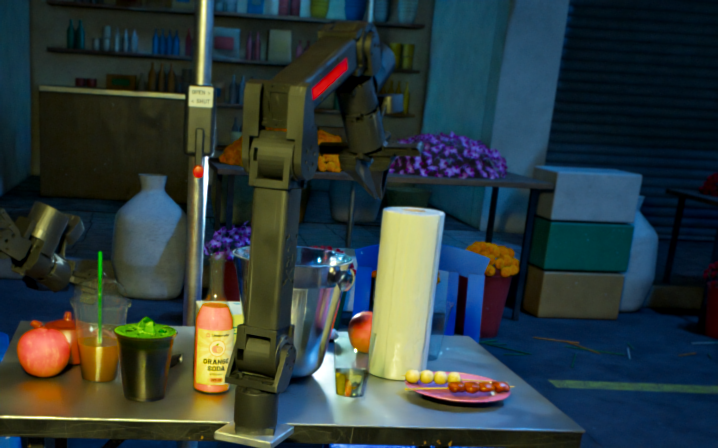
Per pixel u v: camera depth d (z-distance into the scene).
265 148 1.342
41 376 1.674
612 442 3.865
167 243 5.668
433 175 5.560
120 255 5.706
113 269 5.825
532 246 5.999
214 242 5.066
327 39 1.445
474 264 2.673
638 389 4.590
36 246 1.725
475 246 5.267
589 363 4.988
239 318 1.901
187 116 2.282
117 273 5.780
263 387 1.420
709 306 5.665
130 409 1.555
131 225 5.631
